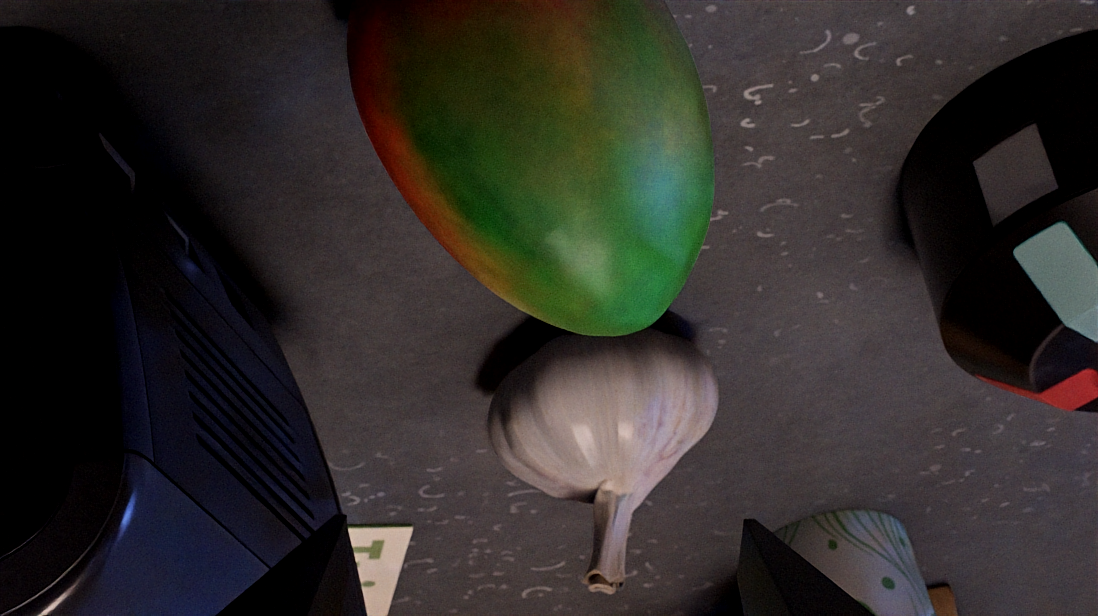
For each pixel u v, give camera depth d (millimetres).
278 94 425
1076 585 718
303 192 456
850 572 622
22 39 400
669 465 507
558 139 341
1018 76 443
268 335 464
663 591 675
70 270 353
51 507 326
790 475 612
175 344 371
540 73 339
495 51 339
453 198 349
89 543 321
